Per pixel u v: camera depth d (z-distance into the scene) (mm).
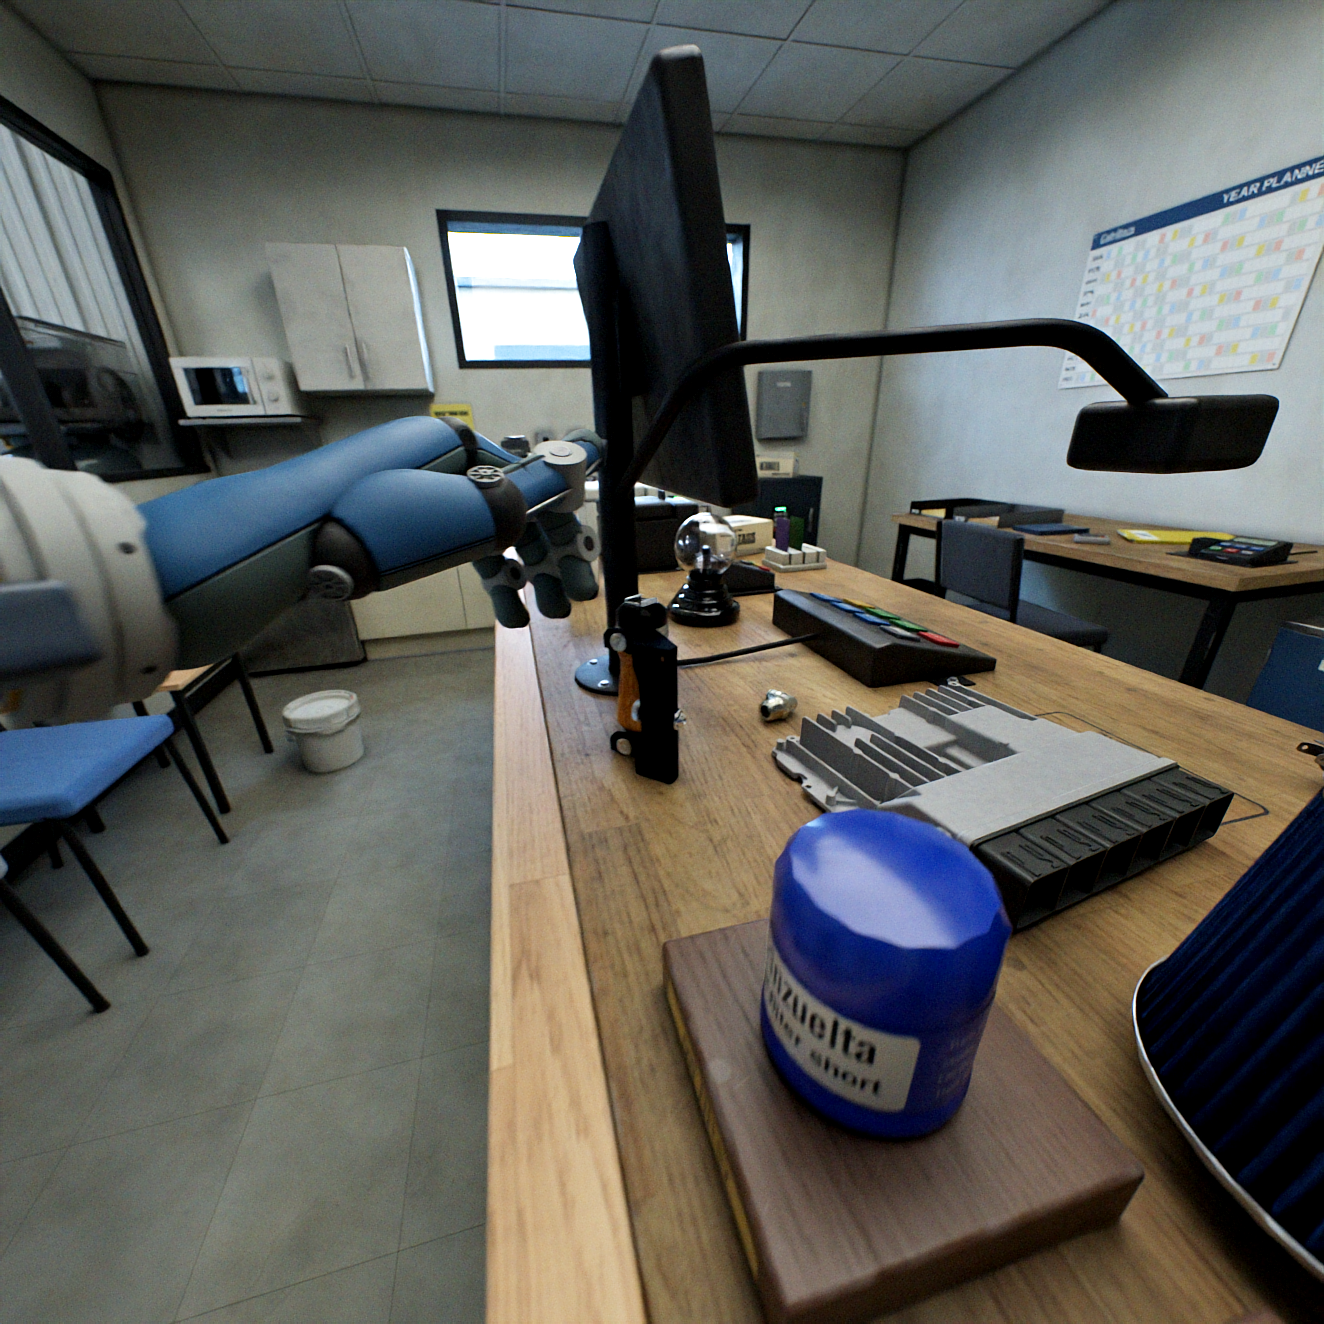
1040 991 269
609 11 2192
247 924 1468
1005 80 2710
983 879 182
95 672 177
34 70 2155
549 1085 237
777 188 3277
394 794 1993
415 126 2801
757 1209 174
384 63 2446
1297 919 174
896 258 3556
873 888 176
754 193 3259
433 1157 975
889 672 587
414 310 2786
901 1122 184
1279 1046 170
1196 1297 174
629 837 383
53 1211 922
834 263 3506
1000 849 302
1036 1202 173
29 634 102
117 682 185
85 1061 1149
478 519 259
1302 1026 166
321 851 1724
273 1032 1194
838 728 457
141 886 1609
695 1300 177
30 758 1362
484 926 1437
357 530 228
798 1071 199
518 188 2992
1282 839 190
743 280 3416
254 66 2437
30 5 2066
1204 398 298
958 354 3182
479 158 2907
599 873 352
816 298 3559
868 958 164
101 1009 1247
